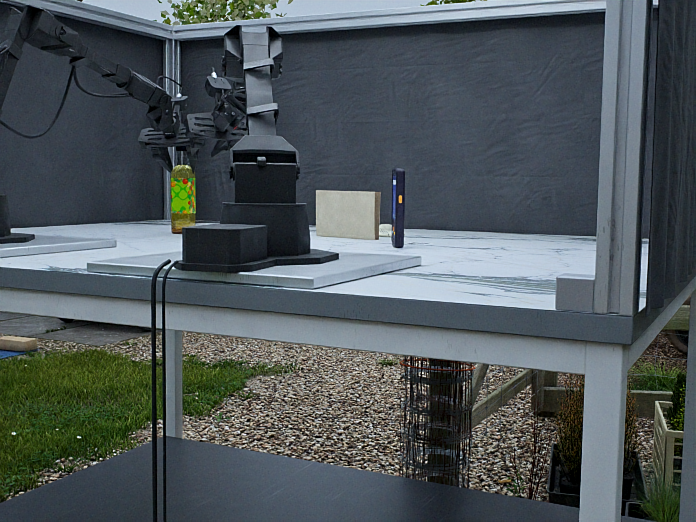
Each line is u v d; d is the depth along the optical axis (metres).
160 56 2.664
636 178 0.873
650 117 2.097
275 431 3.601
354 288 1.079
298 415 3.838
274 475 2.397
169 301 1.142
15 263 1.324
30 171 2.229
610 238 0.889
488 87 2.271
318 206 2.029
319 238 1.964
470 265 1.390
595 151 2.165
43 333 5.751
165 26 2.597
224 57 1.466
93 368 4.706
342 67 2.451
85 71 2.376
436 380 2.465
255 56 1.418
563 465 2.921
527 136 2.227
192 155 1.950
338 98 2.464
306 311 1.053
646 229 2.125
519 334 0.939
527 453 3.359
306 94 2.502
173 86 2.647
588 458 0.926
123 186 2.538
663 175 0.926
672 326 3.629
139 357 4.996
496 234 2.199
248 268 1.113
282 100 2.538
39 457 3.169
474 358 0.974
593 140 2.165
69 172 2.337
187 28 2.607
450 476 2.614
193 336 5.695
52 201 2.290
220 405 4.014
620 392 0.907
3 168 2.154
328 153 2.486
